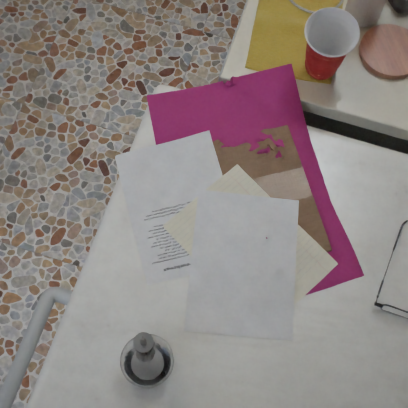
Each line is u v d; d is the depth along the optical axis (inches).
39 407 37.70
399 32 46.66
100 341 39.16
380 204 42.94
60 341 39.11
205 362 38.92
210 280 40.64
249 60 45.86
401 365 39.23
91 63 86.25
